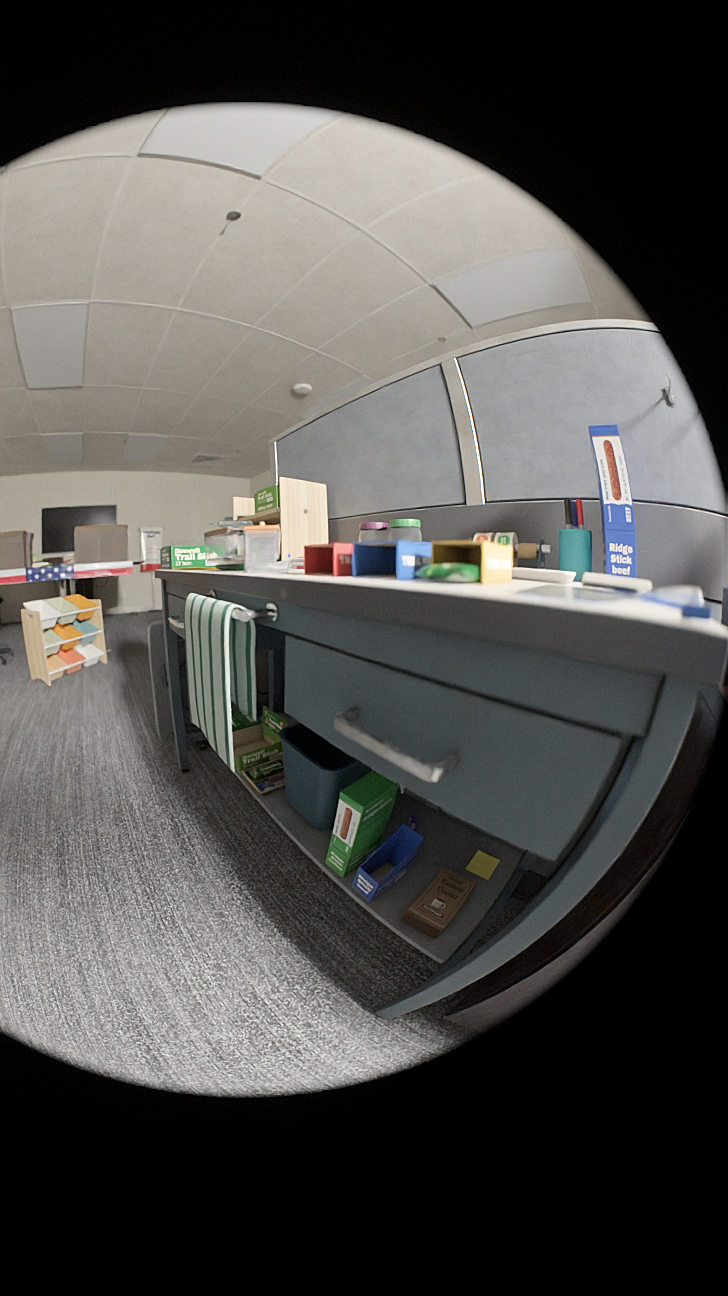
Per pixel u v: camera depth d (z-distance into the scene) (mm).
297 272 1123
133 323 1543
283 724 1016
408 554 298
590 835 65
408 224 517
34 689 1946
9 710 1564
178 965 339
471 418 522
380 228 619
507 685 167
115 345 1766
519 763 147
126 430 3522
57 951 281
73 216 426
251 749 1075
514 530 488
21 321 1112
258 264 1068
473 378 478
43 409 2488
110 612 5478
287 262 1039
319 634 370
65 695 1907
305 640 402
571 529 288
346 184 349
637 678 67
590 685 104
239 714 1213
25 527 4561
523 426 407
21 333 1236
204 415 3339
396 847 485
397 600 232
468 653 200
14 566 2068
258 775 890
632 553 177
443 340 1489
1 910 329
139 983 260
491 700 181
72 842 710
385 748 236
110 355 1888
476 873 366
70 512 4870
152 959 346
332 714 354
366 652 303
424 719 237
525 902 260
